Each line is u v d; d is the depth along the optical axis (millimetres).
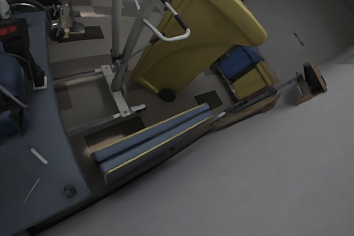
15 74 388
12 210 294
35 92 530
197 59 1176
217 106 2296
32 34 575
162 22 933
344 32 1153
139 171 1230
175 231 244
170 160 1224
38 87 540
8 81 350
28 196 364
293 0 1506
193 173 575
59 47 1158
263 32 797
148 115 1518
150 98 1618
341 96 329
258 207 198
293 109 589
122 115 1199
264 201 203
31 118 487
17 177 363
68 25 1297
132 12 2088
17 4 502
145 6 578
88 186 554
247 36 860
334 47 1361
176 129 575
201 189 391
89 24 1489
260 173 297
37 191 400
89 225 446
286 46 1938
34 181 408
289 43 1880
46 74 592
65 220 646
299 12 1535
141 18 640
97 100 1250
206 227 218
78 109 1112
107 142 1168
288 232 118
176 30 980
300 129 363
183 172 664
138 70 1423
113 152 406
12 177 347
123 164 406
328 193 124
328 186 134
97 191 958
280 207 167
